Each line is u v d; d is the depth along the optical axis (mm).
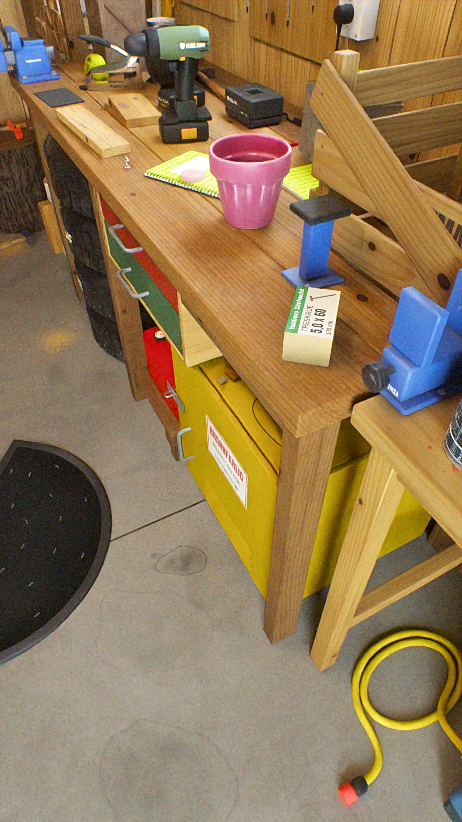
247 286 817
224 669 1250
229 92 1332
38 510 1560
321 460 782
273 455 984
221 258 877
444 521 553
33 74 1627
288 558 971
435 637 1284
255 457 988
